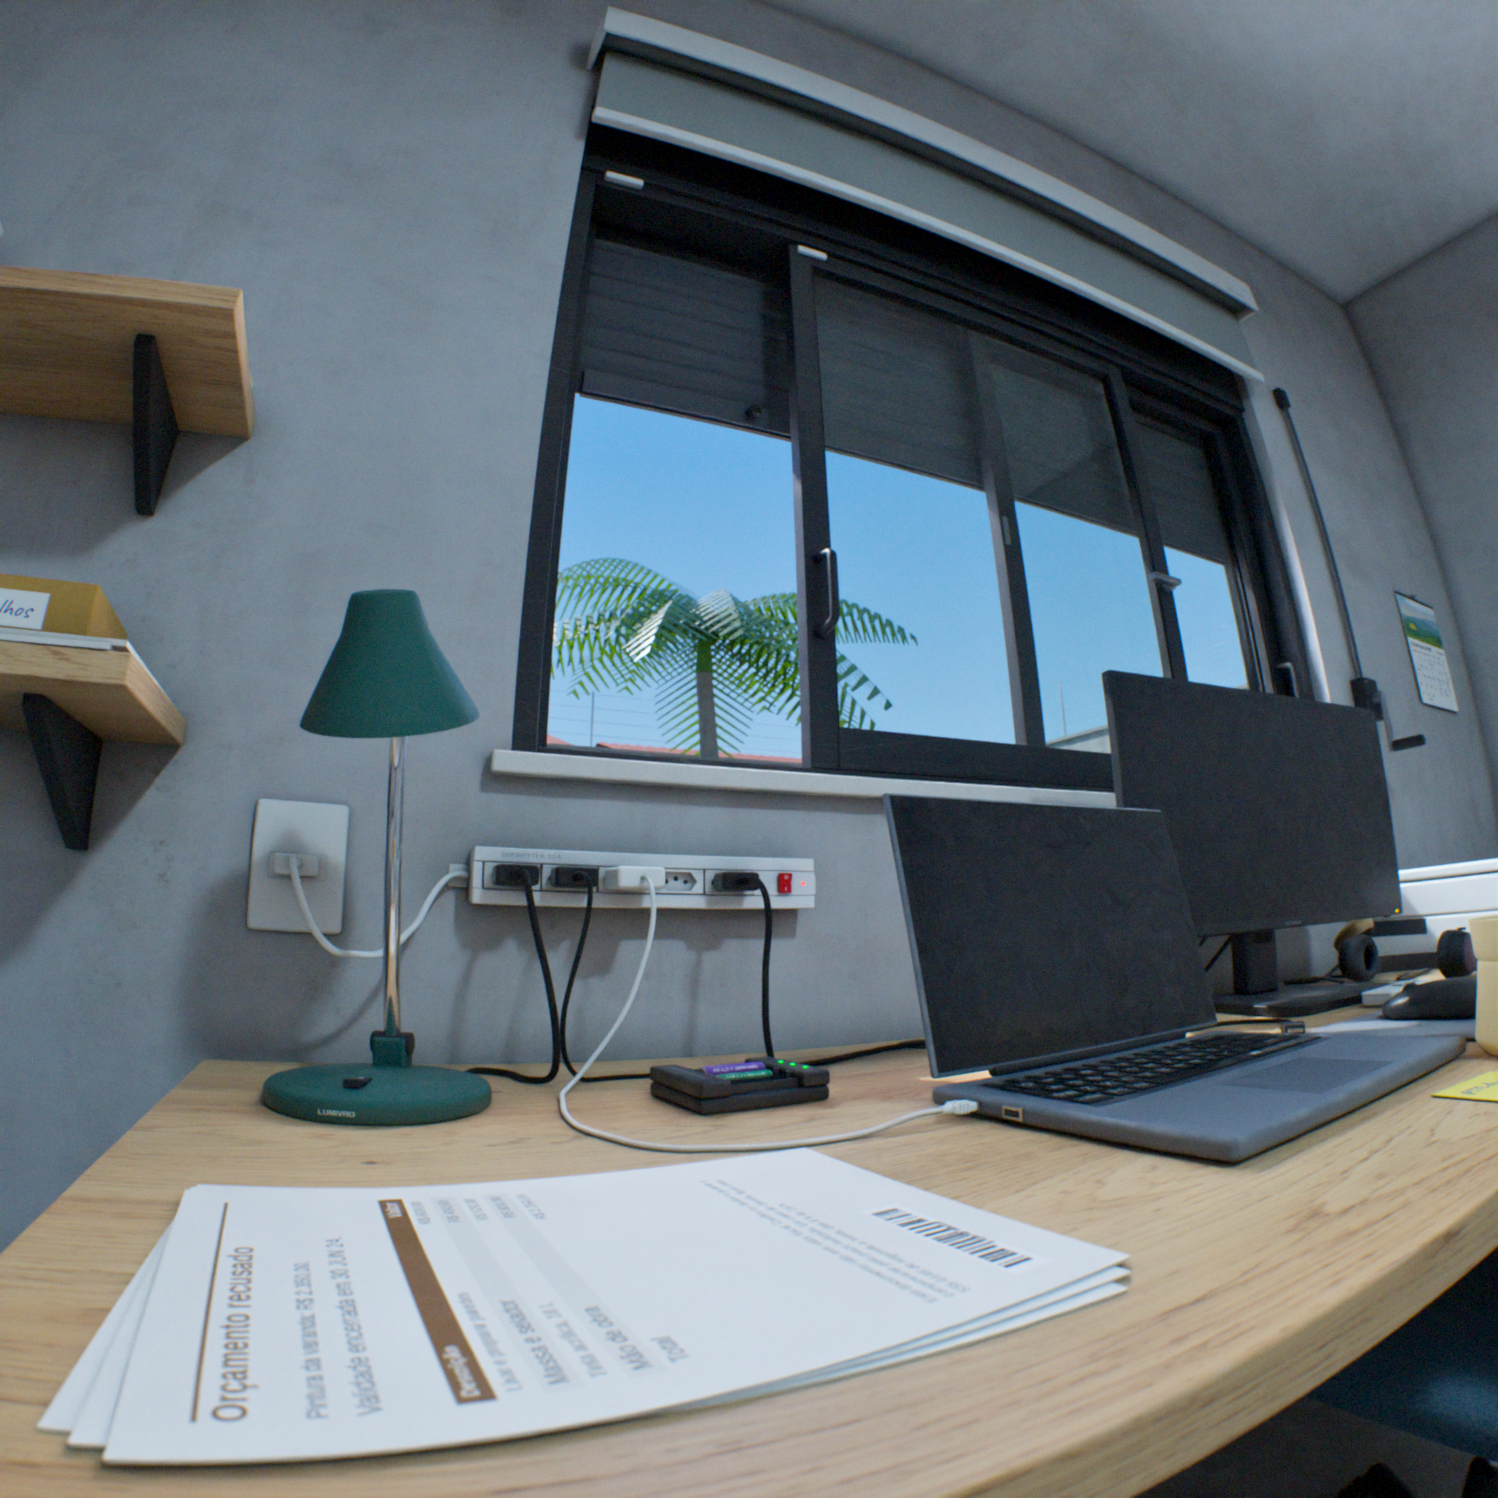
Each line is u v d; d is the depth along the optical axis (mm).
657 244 1182
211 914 643
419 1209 303
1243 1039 592
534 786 787
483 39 1014
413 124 923
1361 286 1987
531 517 887
